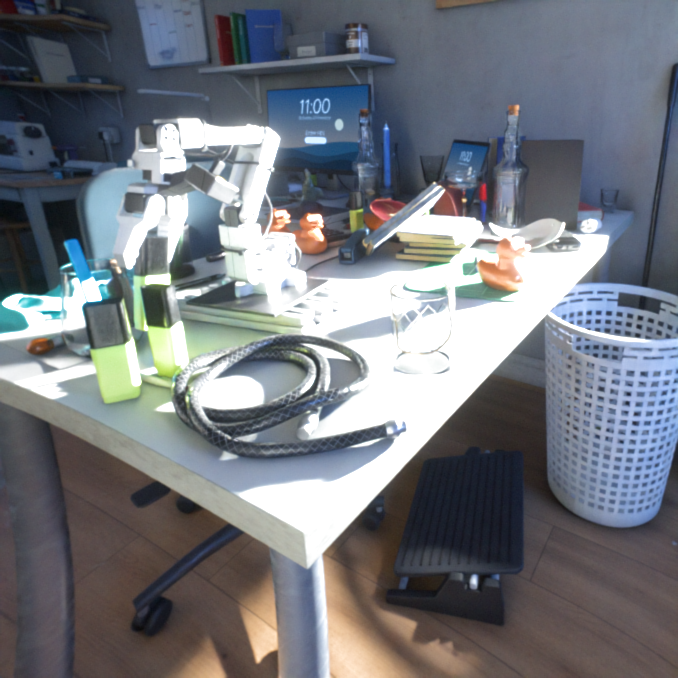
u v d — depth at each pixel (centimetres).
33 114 345.6
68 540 87.8
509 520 116.9
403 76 192.6
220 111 251.2
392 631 105.0
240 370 61.4
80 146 328.8
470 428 171.7
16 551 84.2
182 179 58.9
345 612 108.9
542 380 193.1
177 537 129.3
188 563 109.7
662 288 163.3
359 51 182.9
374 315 77.8
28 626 87.6
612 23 151.2
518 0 163.5
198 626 108.3
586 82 159.2
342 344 64.3
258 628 106.7
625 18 149.2
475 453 145.1
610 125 158.8
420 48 185.9
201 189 56.9
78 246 59.6
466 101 181.8
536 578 116.0
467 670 98.4
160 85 270.5
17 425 77.9
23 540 83.3
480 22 171.8
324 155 192.7
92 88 279.8
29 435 79.1
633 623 107.4
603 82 156.6
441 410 54.9
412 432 49.7
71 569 89.5
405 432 48.0
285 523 38.1
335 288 81.1
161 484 97.1
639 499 125.7
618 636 104.9
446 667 98.9
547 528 129.8
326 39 184.9
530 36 164.5
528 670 98.7
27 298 78.6
